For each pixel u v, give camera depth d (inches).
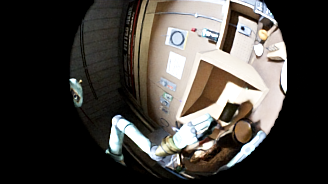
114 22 65.25
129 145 67.63
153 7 38.21
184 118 15.86
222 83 19.19
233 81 17.38
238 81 16.60
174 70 39.68
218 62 8.96
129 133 8.24
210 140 12.42
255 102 6.97
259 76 8.86
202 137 5.20
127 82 85.35
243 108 9.82
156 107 59.17
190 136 5.48
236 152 4.37
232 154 4.63
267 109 4.34
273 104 3.71
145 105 72.48
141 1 42.42
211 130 4.94
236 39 21.77
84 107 56.17
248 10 13.07
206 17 24.57
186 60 34.88
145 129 100.21
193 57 32.76
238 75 7.87
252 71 9.94
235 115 11.44
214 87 20.69
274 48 4.72
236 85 17.08
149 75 52.58
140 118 78.92
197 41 30.05
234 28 20.98
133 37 55.89
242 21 18.40
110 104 98.92
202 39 28.74
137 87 71.23
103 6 43.10
